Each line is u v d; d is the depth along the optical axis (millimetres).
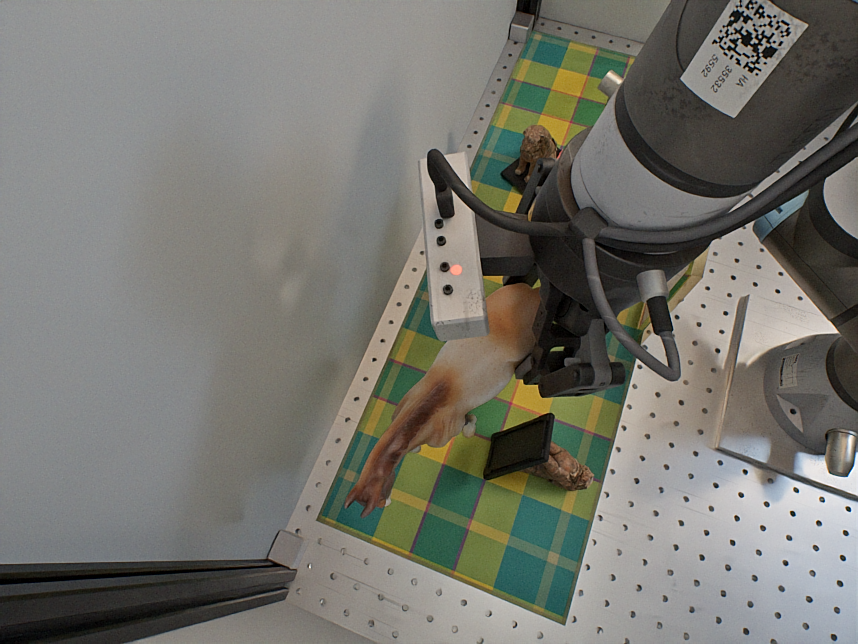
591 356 287
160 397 298
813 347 585
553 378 316
